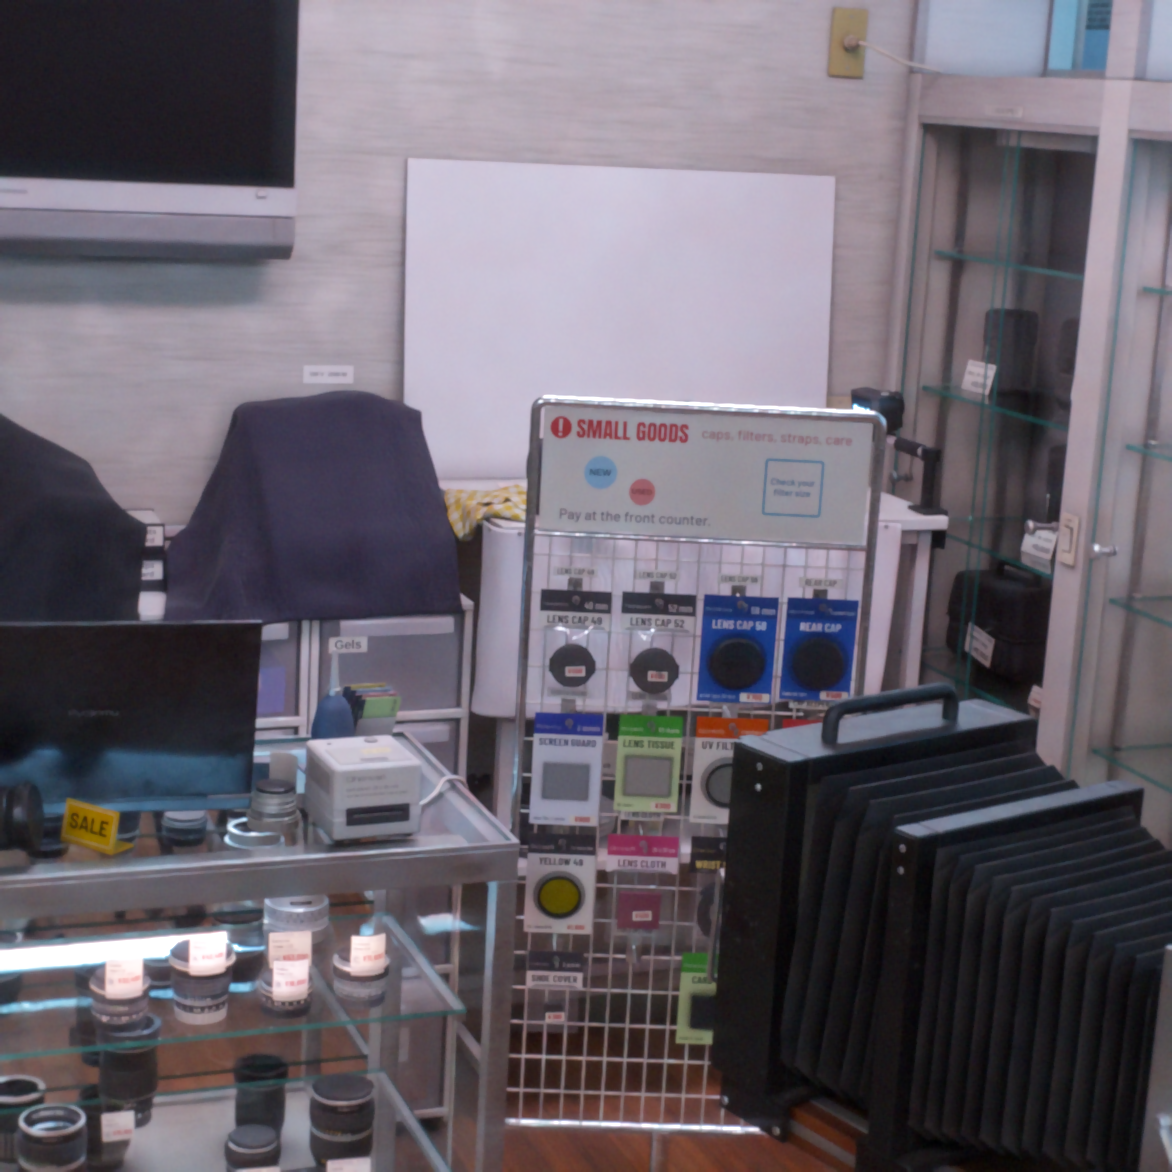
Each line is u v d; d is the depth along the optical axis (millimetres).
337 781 2474
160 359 3721
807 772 1524
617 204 3938
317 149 3737
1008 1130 1434
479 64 3804
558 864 2650
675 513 2610
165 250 3604
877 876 1479
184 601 3495
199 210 3594
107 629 2426
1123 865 1483
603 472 2596
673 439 2591
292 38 3582
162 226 3580
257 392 3792
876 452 2599
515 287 3891
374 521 3602
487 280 3871
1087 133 3580
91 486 3433
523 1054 2750
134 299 3684
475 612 4024
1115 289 3527
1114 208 3508
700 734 2633
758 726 2633
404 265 3835
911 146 4092
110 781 2520
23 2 3424
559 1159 3758
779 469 2603
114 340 3687
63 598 3390
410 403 3853
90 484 3437
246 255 3658
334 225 3776
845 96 4059
